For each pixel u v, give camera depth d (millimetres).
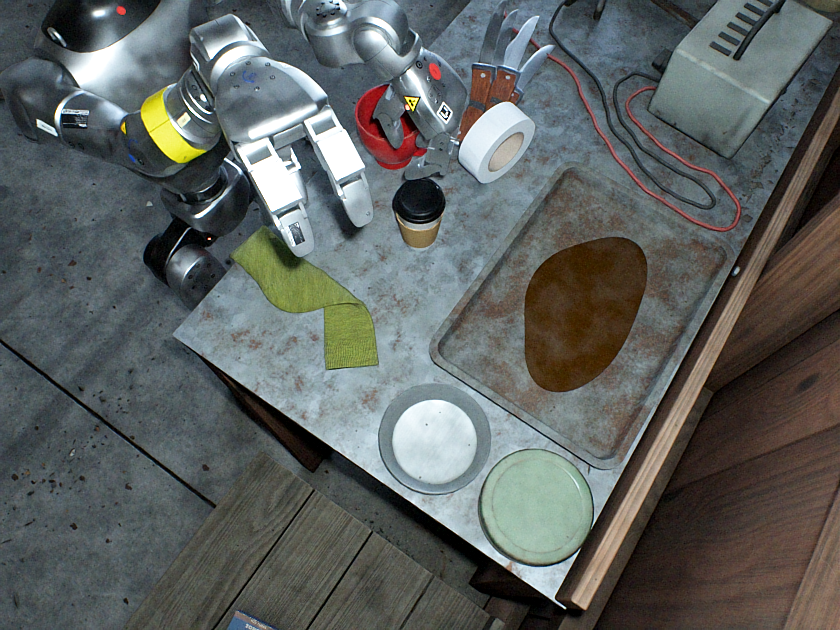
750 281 774
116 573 1555
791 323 807
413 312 853
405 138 852
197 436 1691
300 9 658
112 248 1915
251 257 874
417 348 833
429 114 667
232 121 485
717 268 864
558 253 884
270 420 1158
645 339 836
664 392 811
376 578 1166
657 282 869
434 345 805
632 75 1016
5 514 1608
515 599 1503
